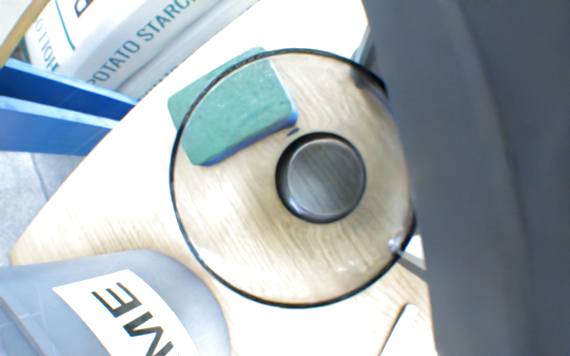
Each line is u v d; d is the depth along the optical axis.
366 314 0.241
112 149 0.293
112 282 0.180
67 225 0.311
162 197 0.280
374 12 0.052
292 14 0.252
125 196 0.290
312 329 0.251
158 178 0.281
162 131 0.280
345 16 0.243
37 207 0.451
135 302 0.177
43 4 0.165
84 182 0.303
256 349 0.262
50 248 0.319
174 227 0.277
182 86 0.275
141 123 0.285
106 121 0.396
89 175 0.301
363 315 0.241
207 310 0.242
